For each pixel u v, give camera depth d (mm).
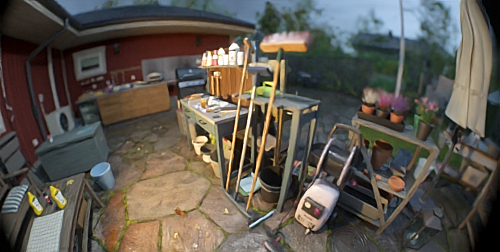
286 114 1493
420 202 753
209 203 1307
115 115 2987
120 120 3109
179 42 4104
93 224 767
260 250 863
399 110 729
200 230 1019
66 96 2178
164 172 1690
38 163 858
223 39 5049
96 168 1248
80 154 1276
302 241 896
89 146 1368
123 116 3144
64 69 2004
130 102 3190
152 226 972
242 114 1356
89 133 1351
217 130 1229
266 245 874
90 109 2552
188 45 4326
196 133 2385
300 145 2312
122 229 849
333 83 7416
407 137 579
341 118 3447
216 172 1637
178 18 2973
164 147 2257
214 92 2050
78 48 2142
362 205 886
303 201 988
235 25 4078
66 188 623
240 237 978
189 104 1684
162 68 4018
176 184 1516
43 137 1094
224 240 948
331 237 866
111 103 2846
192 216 1146
